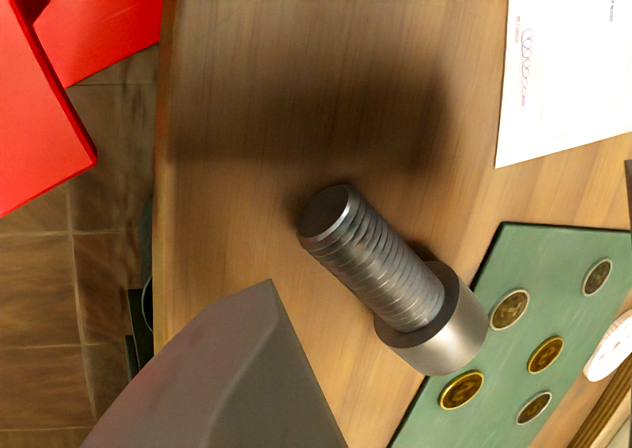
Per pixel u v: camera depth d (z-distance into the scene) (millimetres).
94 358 1101
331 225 124
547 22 138
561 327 221
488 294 184
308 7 114
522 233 175
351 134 134
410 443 219
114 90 850
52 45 761
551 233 182
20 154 150
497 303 188
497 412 238
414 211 155
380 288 135
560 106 156
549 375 242
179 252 133
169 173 122
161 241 134
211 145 122
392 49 126
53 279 973
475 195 161
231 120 121
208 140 121
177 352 67
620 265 218
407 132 140
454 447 240
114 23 784
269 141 127
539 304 203
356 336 173
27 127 148
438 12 126
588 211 191
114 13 776
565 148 166
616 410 292
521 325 205
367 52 124
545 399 252
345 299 162
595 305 226
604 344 249
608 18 146
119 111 871
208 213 130
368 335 175
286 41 116
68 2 738
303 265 149
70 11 746
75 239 952
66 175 160
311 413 66
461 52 134
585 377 273
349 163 138
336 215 125
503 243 173
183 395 51
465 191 159
